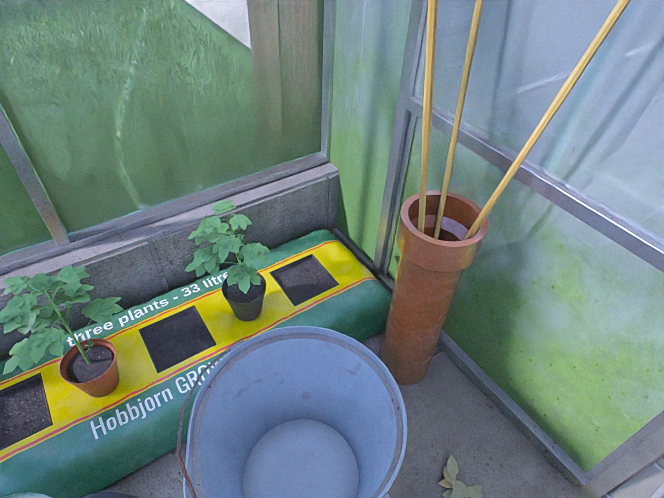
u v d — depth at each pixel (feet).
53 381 2.696
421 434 2.905
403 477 2.711
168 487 2.620
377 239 3.555
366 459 2.573
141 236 3.054
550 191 2.082
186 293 3.230
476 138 2.335
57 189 2.735
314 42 3.130
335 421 2.836
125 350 2.884
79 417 2.550
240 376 2.432
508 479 2.728
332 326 3.121
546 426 2.813
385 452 2.236
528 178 2.157
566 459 2.729
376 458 2.384
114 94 2.591
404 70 2.589
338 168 3.719
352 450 2.791
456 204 2.428
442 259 2.194
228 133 3.180
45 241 2.893
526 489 2.691
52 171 2.655
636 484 2.735
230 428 2.470
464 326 3.137
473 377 3.161
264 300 3.217
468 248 2.164
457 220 2.484
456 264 2.226
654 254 1.793
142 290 3.292
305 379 2.690
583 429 2.560
